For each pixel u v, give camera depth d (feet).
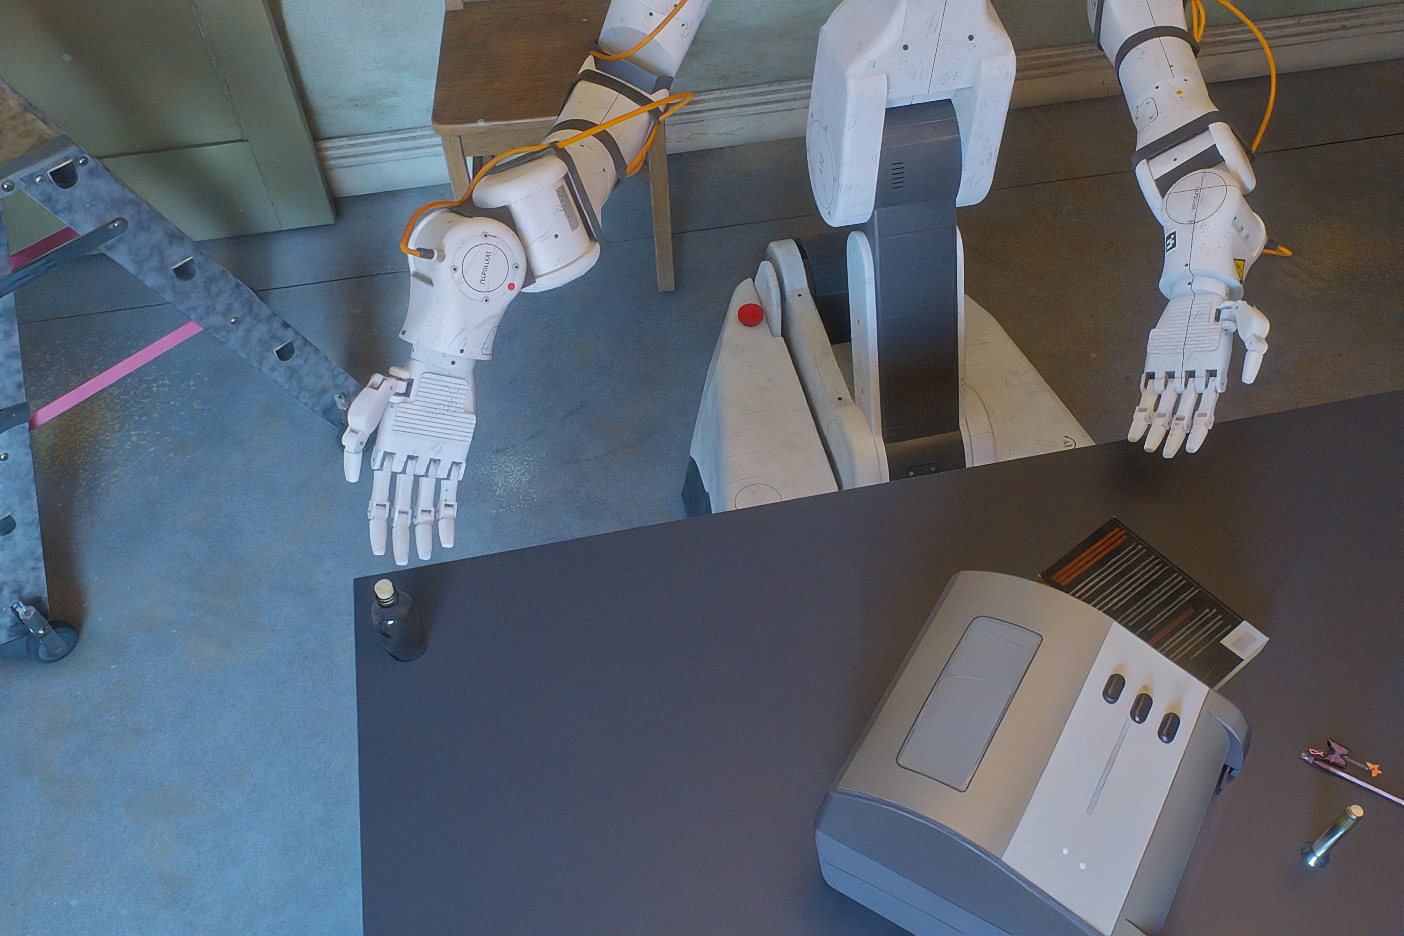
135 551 6.970
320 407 7.099
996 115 4.616
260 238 8.662
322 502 7.157
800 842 3.335
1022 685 2.843
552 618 3.806
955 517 4.009
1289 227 8.451
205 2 7.308
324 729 6.234
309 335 8.034
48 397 7.745
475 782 3.470
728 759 3.494
